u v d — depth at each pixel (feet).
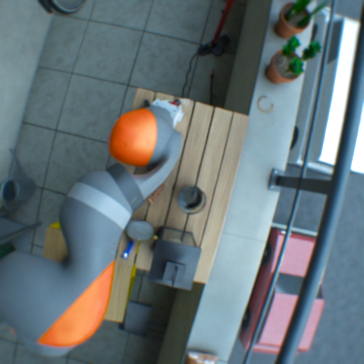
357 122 1.797
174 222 2.929
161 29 5.297
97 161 5.317
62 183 5.303
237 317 3.054
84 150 5.305
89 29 5.252
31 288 1.209
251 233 3.037
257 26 3.778
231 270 3.039
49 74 5.247
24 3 4.170
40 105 5.254
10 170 5.229
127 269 3.540
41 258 1.388
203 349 3.051
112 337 5.395
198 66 5.340
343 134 1.844
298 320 1.826
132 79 5.307
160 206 2.923
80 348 5.383
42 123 5.263
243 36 4.871
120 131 1.693
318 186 2.112
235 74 4.835
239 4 5.334
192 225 2.933
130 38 5.284
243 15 5.341
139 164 1.850
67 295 1.261
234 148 2.929
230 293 3.045
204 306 3.039
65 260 3.423
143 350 5.420
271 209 3.038
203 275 2.947
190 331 3.070
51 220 5.311
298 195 2.453
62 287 1.275
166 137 1.802
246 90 3.620
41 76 5.242
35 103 5.250
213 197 2.934
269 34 2.998
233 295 3.046
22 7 4.154
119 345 5.402
